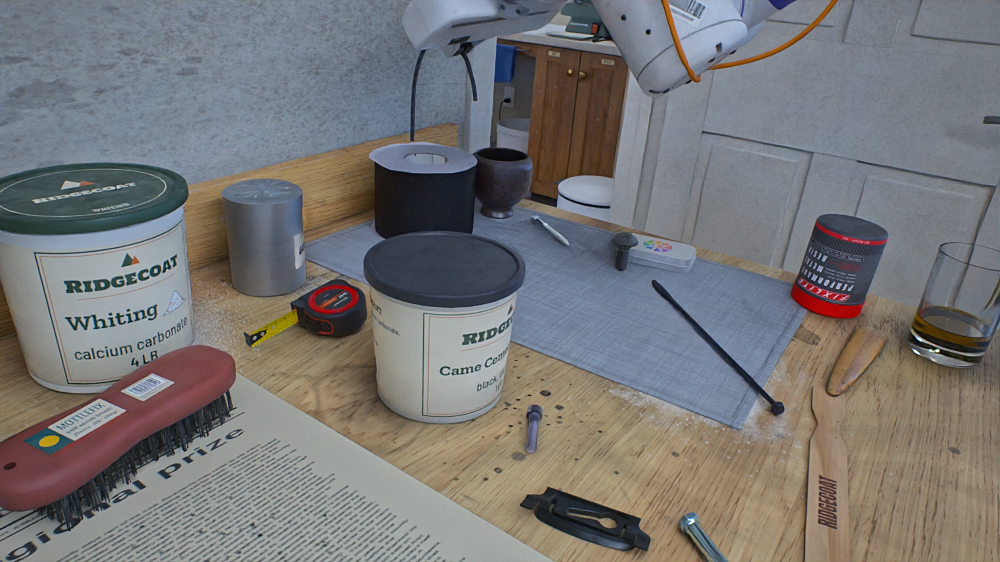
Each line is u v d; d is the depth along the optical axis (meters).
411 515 0.457
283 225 0.698
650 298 0.776
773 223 1.854
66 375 0.543
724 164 1.877
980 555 0.461
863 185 1.710
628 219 2.127
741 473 0.520
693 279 0.830
